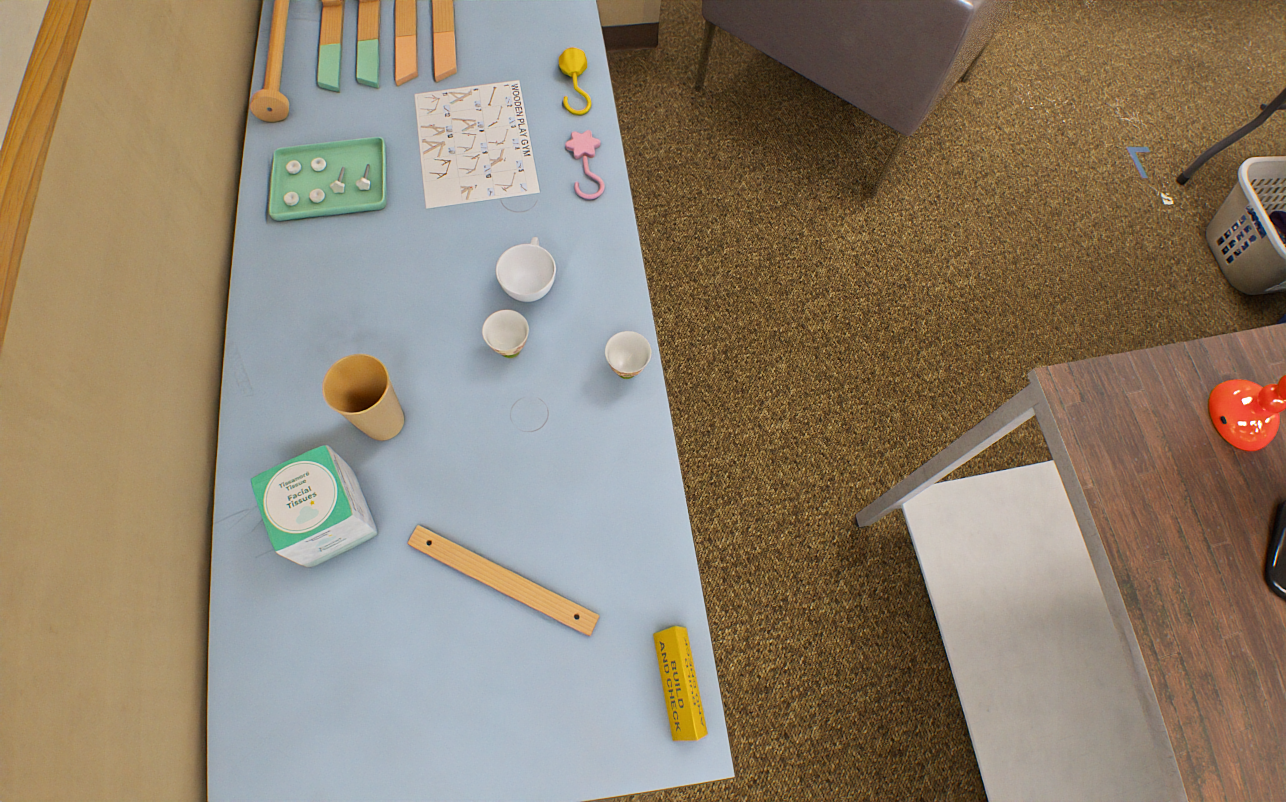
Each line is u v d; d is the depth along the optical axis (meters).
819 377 2.016
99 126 0.910
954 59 1.735
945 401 1.999
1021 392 1.110
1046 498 1.661
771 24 1.988
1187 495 0.985
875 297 2.123
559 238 1.294
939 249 2.197
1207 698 0.875
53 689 0.701
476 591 1.052
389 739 0.970
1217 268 2.214
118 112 0.960
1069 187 2.314
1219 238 2.245
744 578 1.796
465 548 1.075
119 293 0.932
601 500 1.110
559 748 0.973
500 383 1.181
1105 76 2.530
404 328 1.215
